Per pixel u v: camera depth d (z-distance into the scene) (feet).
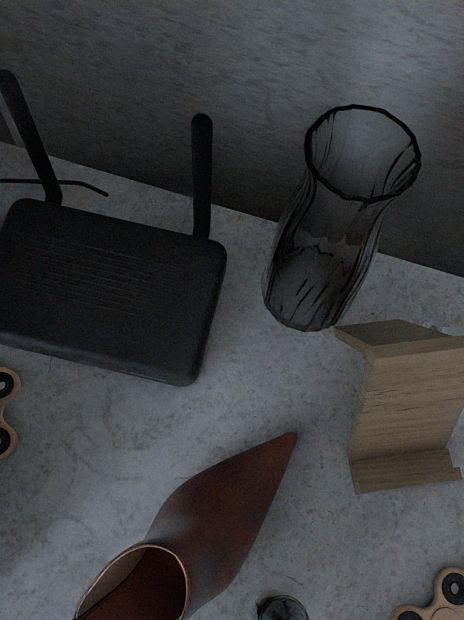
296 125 2.096
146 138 2.438
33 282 1.582
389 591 1.469
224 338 1.677
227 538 1.358
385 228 2.516
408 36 1.632
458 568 1.471
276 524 1.510
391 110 1.898
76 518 1.489
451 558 1.504
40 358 1.628
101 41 2.004
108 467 1.536
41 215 1.654
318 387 1.642
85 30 1.979
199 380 1.630
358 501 1.540
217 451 1.566
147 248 1.636
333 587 1.465
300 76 1.882
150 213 1.805
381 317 1.725
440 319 1.733
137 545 1.151
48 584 1.433
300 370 1.656
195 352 1.540
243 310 1.710
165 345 1.541
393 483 1.497
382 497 1.547
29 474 1.520
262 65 1.887
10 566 1.443
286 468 1.560
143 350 1.533
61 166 1.846
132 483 1.526
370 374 1.304
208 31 1.826
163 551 1.448
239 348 1.669
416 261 2.682
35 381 1.605
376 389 1.348
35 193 1.808
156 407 1.598
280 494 1.536
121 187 1.831
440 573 1.467
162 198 1.826
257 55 1.856
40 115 2.515
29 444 1.546
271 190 2.511
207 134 1.295
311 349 1.679
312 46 1.761
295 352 1.674
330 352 1.679
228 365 1.650
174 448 1.562
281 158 2.292
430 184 2.170
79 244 1.628
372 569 1.484
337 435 1.598
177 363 1.526
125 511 1.501
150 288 1.594
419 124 1.917
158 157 2.538
